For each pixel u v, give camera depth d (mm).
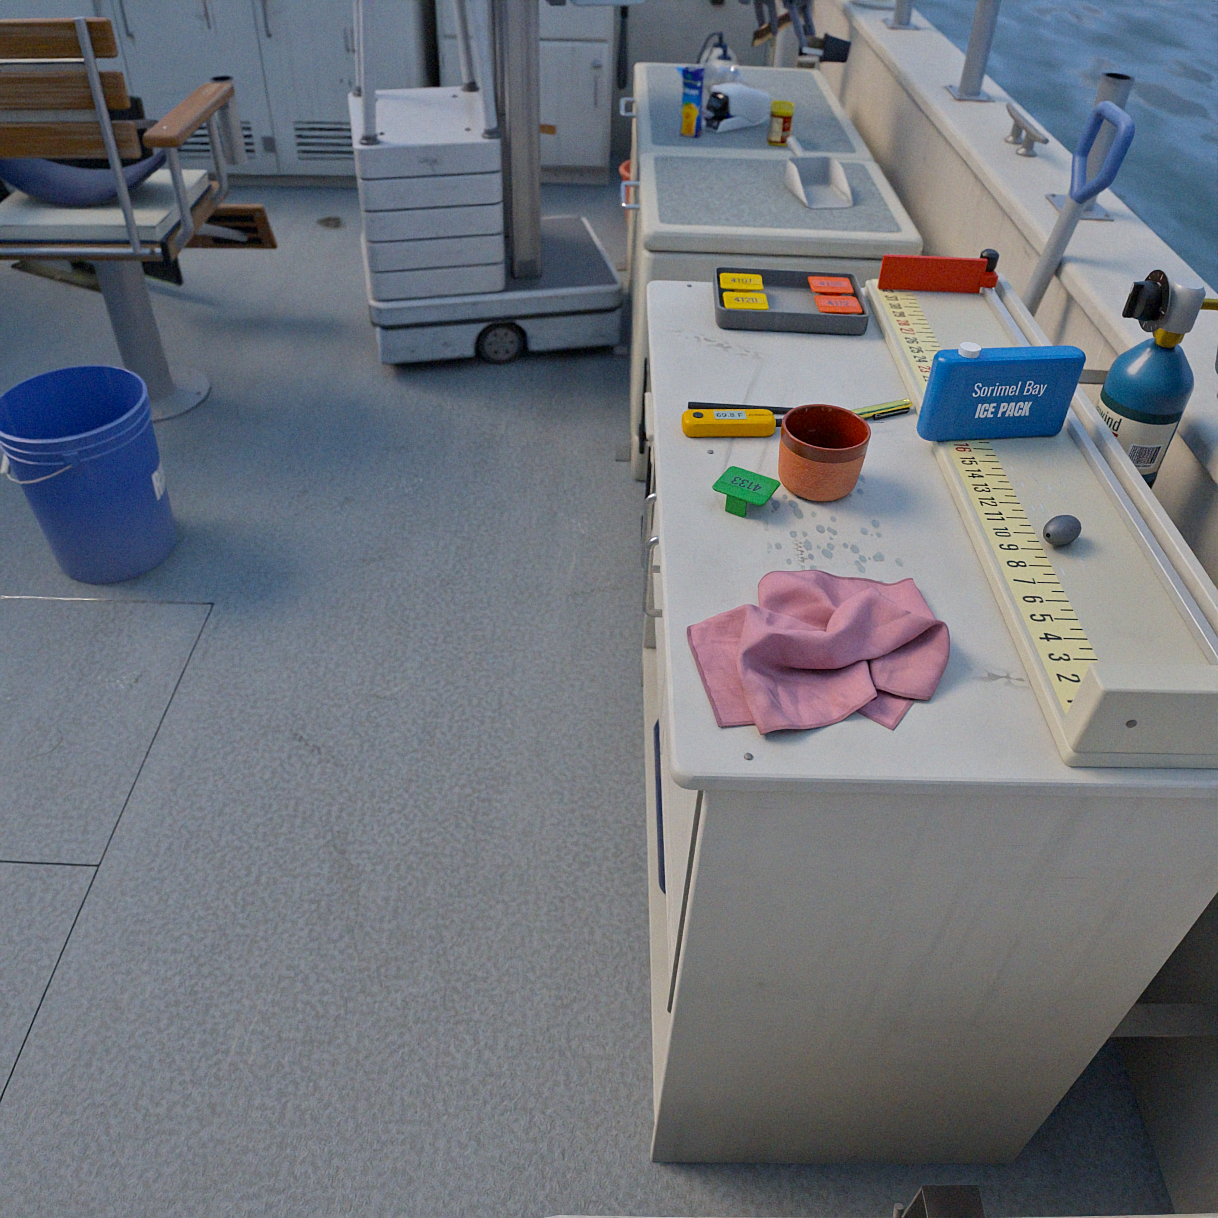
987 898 916
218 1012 1459
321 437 2617
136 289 2530
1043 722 839
